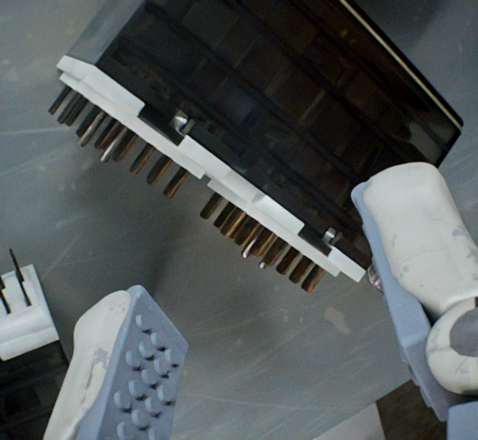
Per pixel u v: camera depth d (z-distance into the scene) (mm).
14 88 163
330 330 231
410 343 65
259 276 211
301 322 224
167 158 156
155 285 197
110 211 184
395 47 160
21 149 168
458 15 214
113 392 86
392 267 76
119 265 190
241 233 173
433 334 63
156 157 185
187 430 218
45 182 174
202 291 204
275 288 215
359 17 153
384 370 249
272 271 213
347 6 151
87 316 104
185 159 154
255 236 182
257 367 222
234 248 204
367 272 226
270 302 216
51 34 163
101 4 166
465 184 238
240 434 228
